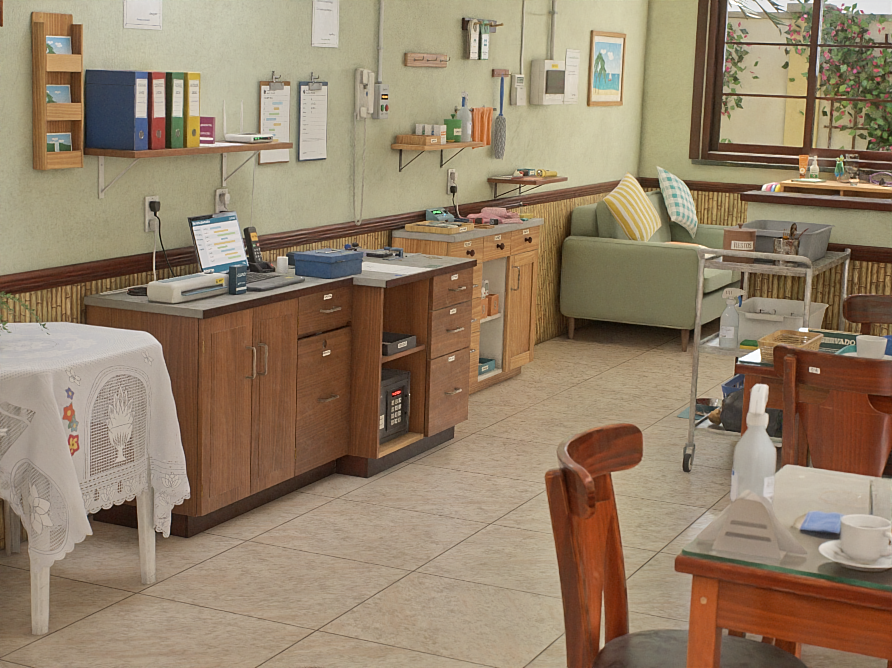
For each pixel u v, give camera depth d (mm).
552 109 8840
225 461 5201
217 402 5120
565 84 8973
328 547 5110
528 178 8117
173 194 5616
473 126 7717
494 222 7527
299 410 5617
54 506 4213
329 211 6654
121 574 4774
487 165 8102
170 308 5034
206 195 5806
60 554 4169
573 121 9159
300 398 5614
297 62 6293
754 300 6700
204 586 4692
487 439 6663
